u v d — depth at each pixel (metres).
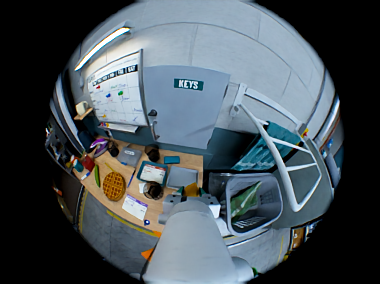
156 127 0.354
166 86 0.230
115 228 0.411
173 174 0.465
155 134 0.345
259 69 0.196
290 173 0.426
